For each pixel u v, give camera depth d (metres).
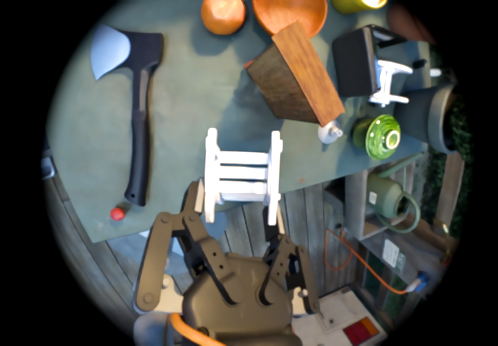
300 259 0.167
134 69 0.259
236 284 0.112
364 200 0.934
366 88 0.303
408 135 0.416
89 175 0.295
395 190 0.874
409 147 0.469
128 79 0.273
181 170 0.335
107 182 0.306
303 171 0.402
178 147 0.323
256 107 0.338
